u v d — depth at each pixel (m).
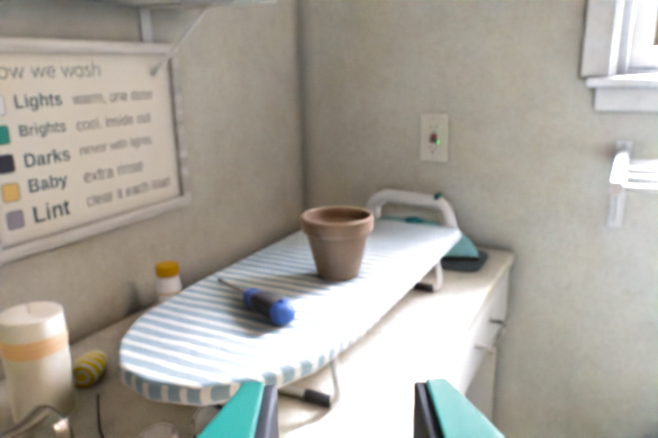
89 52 0.908
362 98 1.460
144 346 0.693
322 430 0.709
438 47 1.341
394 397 0.776
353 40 1.432
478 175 1.374
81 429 0.721
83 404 0.775
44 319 0.701
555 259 1.340
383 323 1.000
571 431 1.428
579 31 1.200
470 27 1.297
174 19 1.092
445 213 1.282
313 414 0.742
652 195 1.214
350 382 0.815
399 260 0.979
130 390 0.806
